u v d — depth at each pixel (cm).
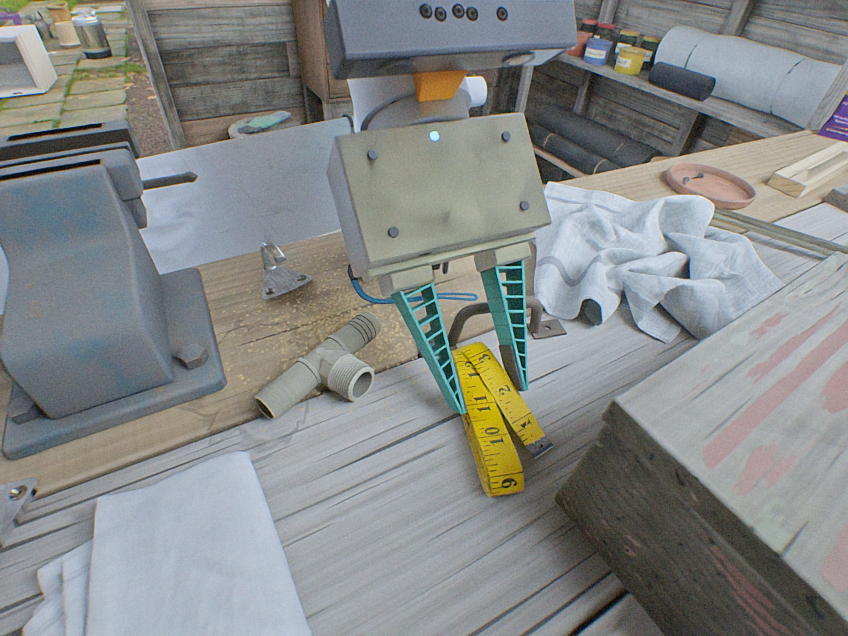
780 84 112.0
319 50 152.8
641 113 174.7
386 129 23.3
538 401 28.9
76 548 19.7
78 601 17.7
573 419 28.0
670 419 16.3
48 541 20.6
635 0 161.2
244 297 35.0
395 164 23.4
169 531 19.9
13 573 19.3
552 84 211.6
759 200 54.8
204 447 25.0
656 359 32.4
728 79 123.2
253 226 52.4
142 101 323.6
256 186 60.2
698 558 15.9
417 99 23.3
